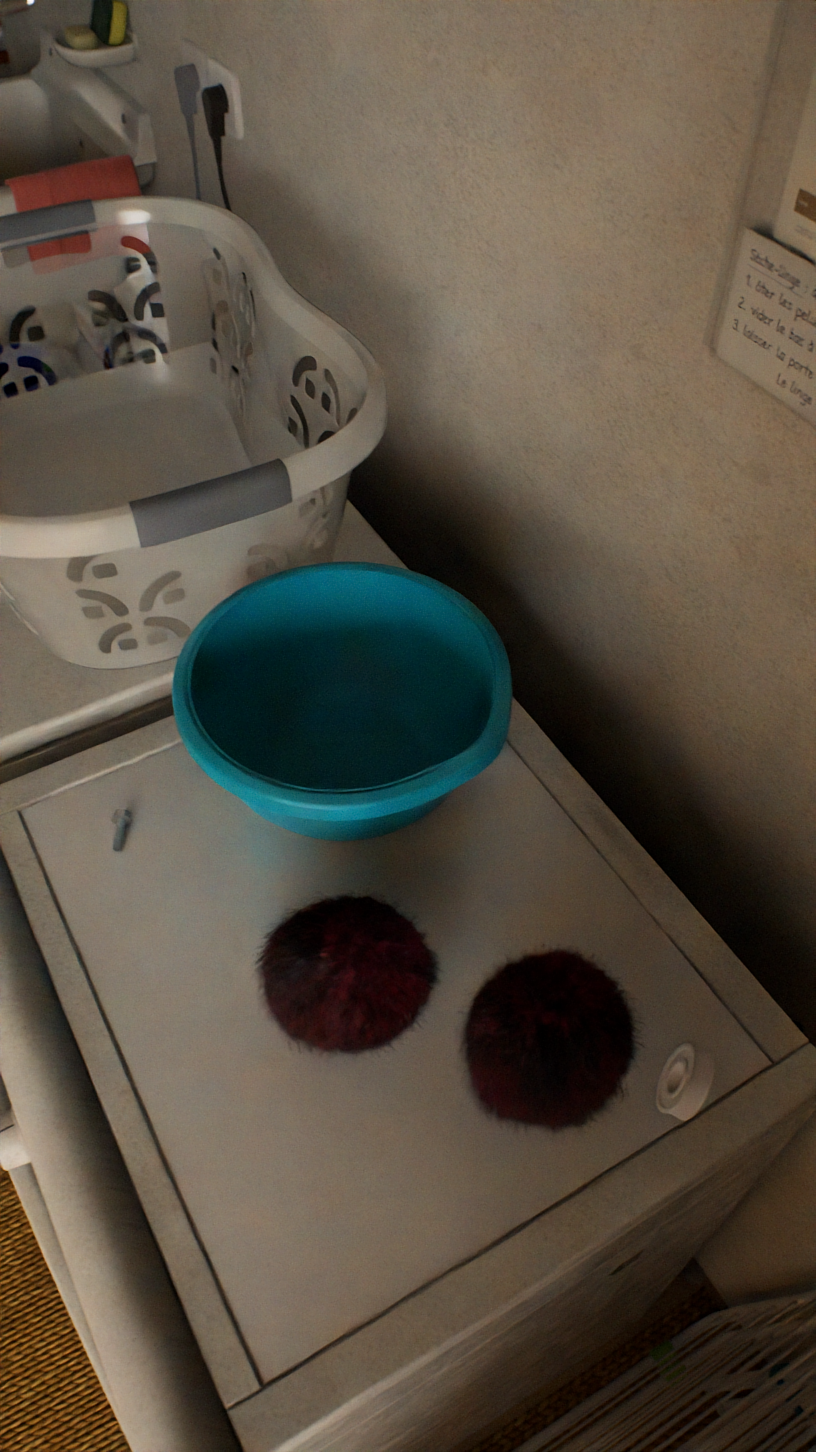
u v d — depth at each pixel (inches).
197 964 33.33
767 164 26.34
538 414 40.14
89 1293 27.12
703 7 26.09
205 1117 30.12
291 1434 24.91
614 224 32.26
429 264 42.92
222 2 50.37
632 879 35.41
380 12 38.86
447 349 44.32
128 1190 28.61
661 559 36.82
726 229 28.40
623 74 29.43
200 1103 30.39
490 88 34.95
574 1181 29.01
